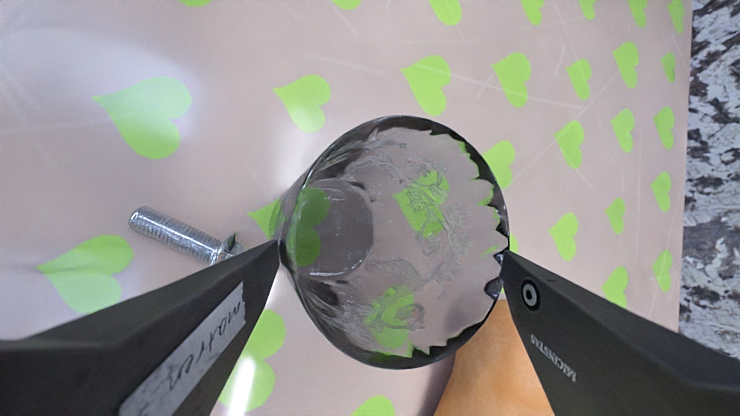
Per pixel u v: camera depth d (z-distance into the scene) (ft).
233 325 0.260
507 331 0.540
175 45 0.499
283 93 0.565
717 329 0.981
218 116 0.519
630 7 1.057
